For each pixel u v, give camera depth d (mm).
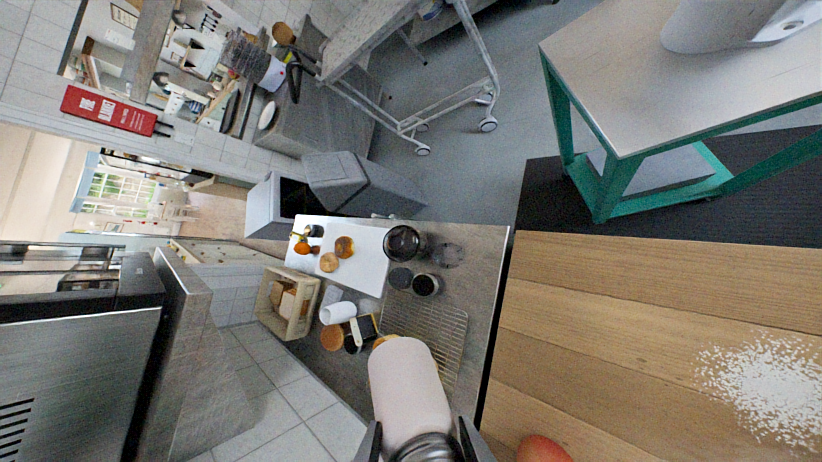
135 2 2163
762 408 253
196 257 2217
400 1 827
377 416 135
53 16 1045
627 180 476
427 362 172
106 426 322
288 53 1482
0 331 253
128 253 598
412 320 533
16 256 443
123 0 2260
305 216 982
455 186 1592
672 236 920
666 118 333
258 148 1738
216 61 2980
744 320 271
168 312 381
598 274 359
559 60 440
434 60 1952
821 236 725
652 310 317
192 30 2527
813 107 779
